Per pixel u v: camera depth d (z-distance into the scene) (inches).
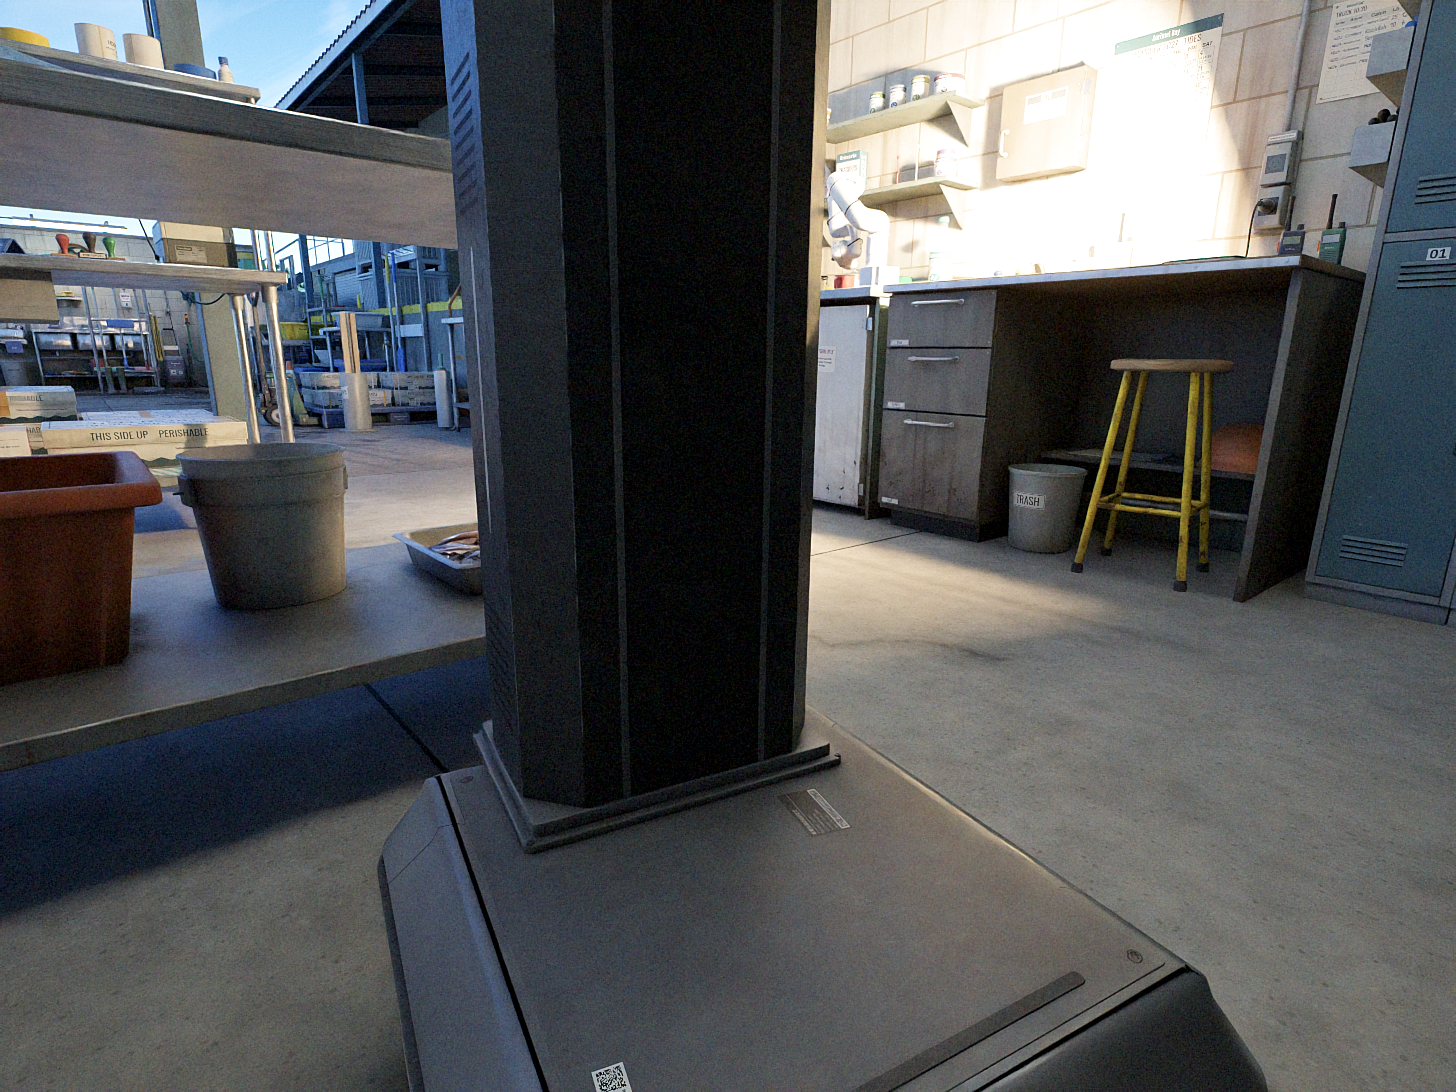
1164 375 106.54
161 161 35.57
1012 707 56.86
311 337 379.19
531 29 18.91
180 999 30.50
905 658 65.86
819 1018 17.45
